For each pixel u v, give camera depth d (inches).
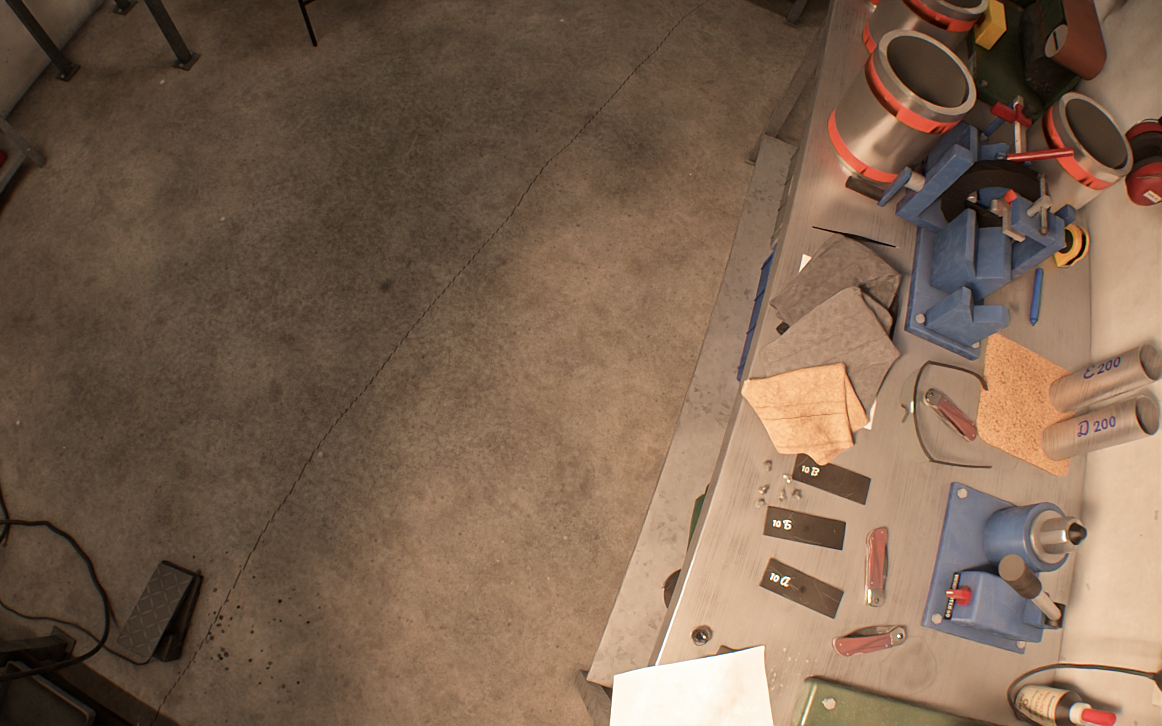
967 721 27.07
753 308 67.37
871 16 42.67
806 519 31.41
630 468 67.30
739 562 30.62
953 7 35.71
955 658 29.48
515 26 87.29
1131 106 38.02
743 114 85.07
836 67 42.86
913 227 38.52
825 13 95.12
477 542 63.41
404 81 82.24
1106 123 34.62
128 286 69.13
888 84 32.71
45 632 54.65
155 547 59.60
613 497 66.12
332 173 76.44
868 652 28.91
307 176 76.05
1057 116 33.74
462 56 84.50
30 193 72.30
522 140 80.19
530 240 75.35
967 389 34.94
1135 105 37.53
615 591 62.85
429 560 62.35
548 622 61.27
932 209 37.29
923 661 29.36
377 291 71.62
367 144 78.28
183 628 56.15
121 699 53.58
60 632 54.69
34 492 59.66
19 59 74.29
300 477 63.88
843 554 31.10
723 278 68.79
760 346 34.66
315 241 73.10
